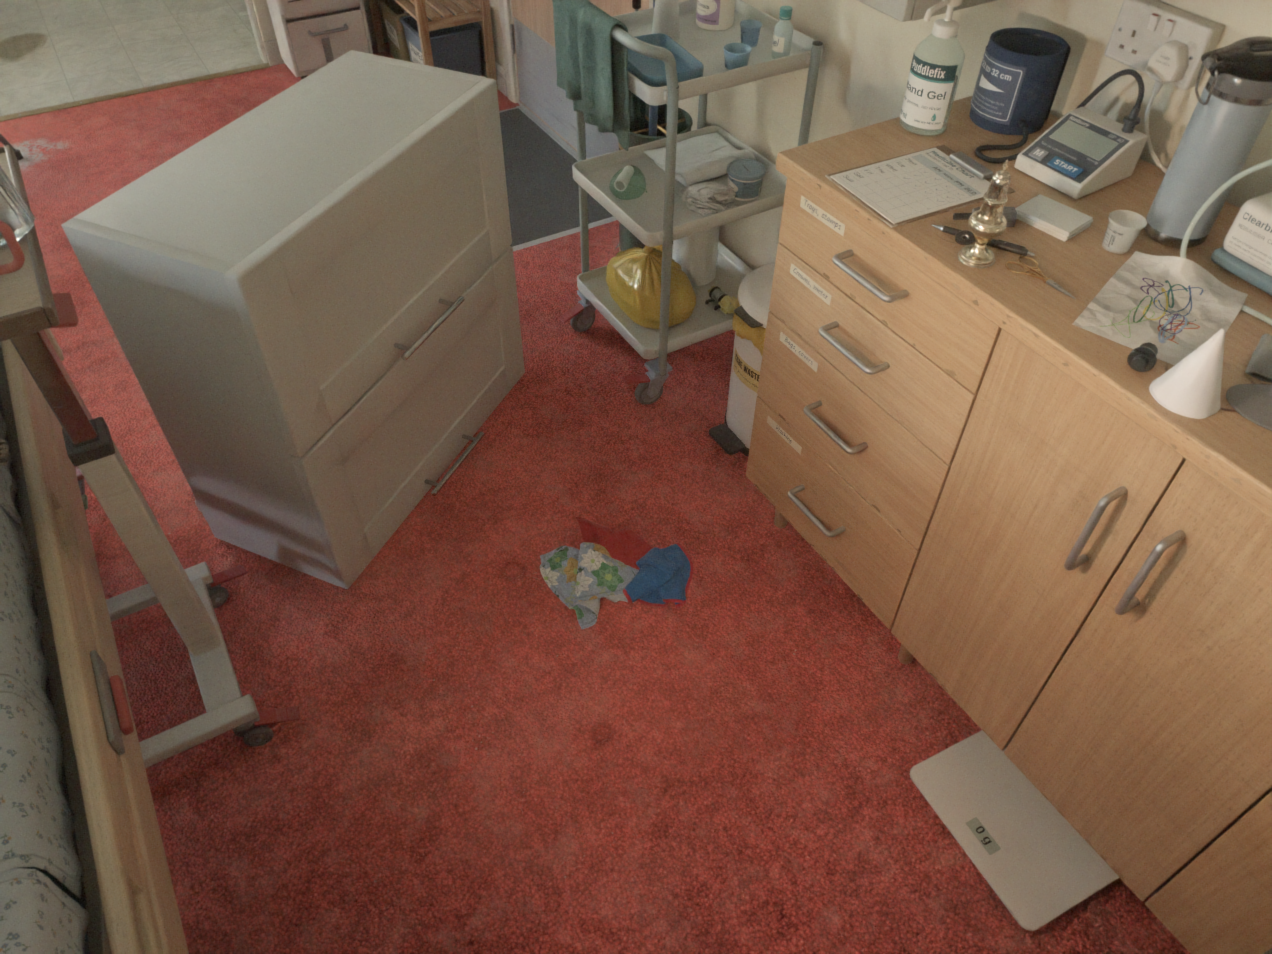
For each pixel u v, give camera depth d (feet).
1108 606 3.917
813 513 5.755
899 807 5.183
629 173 6.761
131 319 5.058
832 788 5.258
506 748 5.413
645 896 4.835
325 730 5.484
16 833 3.064
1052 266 3.966
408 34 11.417
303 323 4.993
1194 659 3.627
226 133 5.453
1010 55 4.573
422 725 5.512
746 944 4.675
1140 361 3.415
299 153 5.287
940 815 5.073
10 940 2.758
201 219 4.779
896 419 4.703
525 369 7.844
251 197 4.939
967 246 4.020
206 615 5.371
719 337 8.177
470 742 5.438
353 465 5.849
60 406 4.074
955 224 4.199
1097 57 4.739
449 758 5.366
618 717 5.561
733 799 5.208
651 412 7.477
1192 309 3.752
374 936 4.686
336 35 11.614
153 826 3.836
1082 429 3.696
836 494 5.447
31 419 4.794
